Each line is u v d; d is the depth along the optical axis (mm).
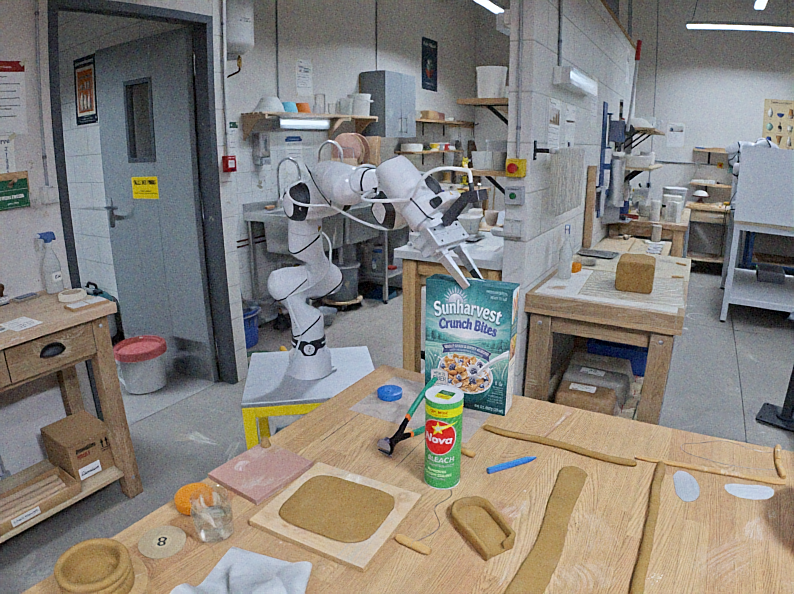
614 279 2451
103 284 3752
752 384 3049
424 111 5646
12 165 1843
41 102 1884
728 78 5541
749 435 2486
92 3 1984
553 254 2592
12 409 1969
